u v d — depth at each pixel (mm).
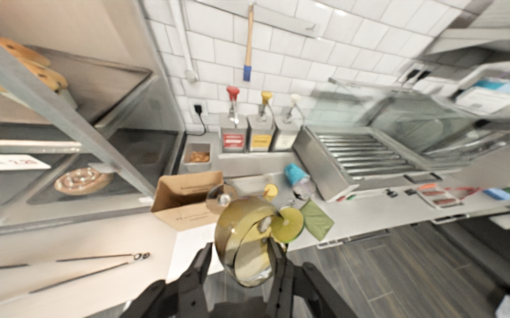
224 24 462
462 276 1440
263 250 150
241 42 505
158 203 304
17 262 330
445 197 771
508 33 528
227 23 461
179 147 589
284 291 78
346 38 572
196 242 399
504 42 576
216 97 635
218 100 651
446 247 1624
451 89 950
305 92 714
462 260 1557
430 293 1273
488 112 651
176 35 459
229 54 523
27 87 159
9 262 329
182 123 643
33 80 163
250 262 140
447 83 905
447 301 1263
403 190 685
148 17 425
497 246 1636
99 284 321
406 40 638
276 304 72
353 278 1212
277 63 581
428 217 652
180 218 331
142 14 387
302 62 600
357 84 551
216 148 696
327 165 555
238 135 581
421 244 1583
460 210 727
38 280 316
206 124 740
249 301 79
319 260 1248
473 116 599
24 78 157
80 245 359
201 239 406
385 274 1291
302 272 104
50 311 293
